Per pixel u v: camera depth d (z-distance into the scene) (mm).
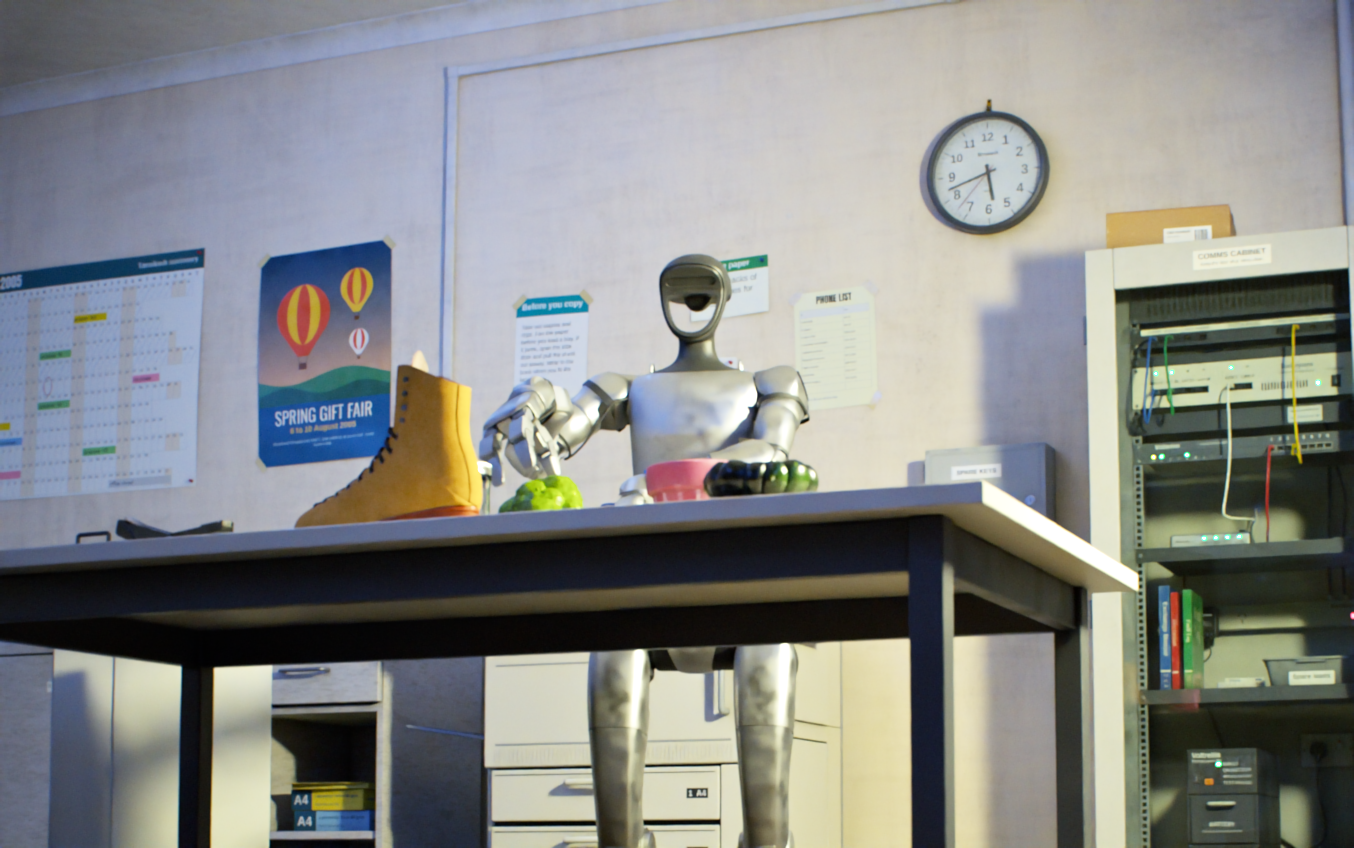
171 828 3704
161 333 6068
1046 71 5202
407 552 2600
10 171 6342
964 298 5224
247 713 3764
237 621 3364
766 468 2458
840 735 5135
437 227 5779
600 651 3241
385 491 2692
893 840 5162
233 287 6002
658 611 3200
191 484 5989
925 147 5296
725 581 2449
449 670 5402
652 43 5578
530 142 5700
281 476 5884
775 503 2371
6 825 5449
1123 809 4406
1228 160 5021
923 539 2359
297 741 5433
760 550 2435
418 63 5852
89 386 6146
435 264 5770
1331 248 4357
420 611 3240
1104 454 4488
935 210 5272
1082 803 2938
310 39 5949
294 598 2652
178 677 3732
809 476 2487
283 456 5885
